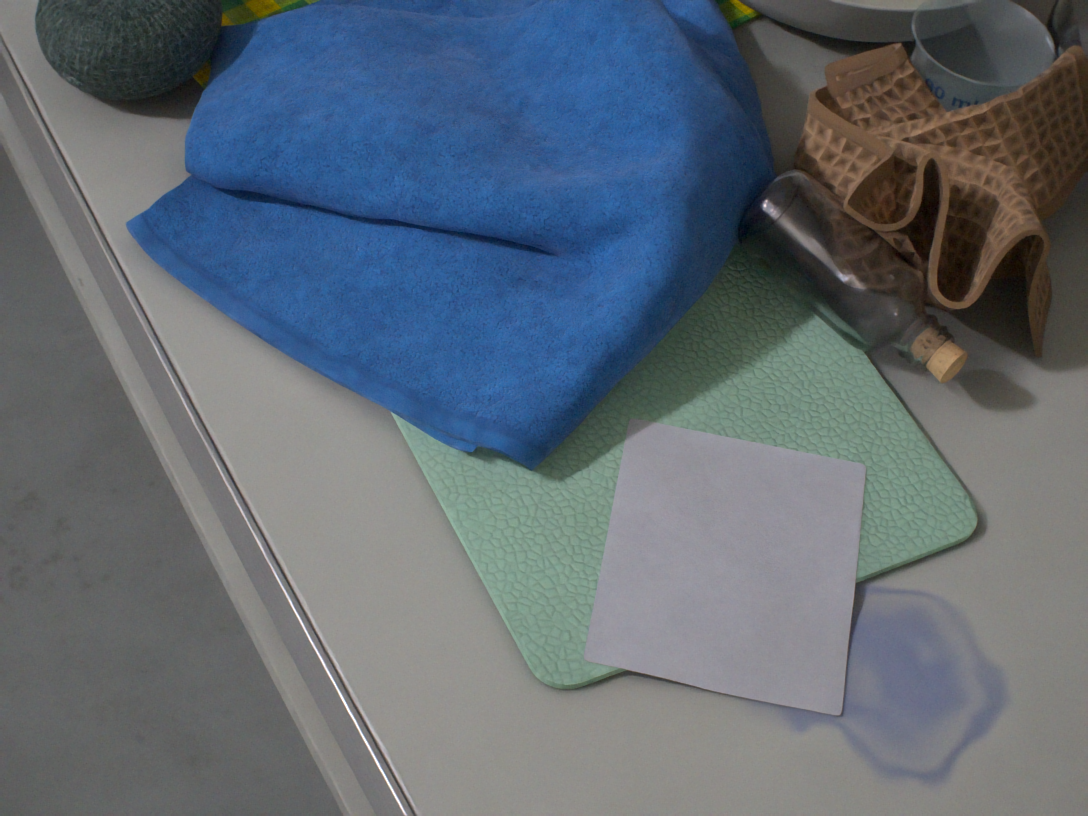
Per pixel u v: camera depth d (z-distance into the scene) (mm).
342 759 1383
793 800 628
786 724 646
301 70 784
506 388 704
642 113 752
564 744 633
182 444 734
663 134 744
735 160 749
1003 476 722
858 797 630
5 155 2051
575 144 757
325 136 752
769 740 641
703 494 699
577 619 661
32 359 1876
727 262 775
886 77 784
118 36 778
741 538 688
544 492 694
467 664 650
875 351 757
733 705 649
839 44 875
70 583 1717
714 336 749
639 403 724
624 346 705
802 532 692
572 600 665
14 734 1615
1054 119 779
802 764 636
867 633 672
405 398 708
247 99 773
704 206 730
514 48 801
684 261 719
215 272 745
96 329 1632
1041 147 779
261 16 847
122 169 783
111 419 1838
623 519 688
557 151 755
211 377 718
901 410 733
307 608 658
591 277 732
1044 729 653
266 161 753
